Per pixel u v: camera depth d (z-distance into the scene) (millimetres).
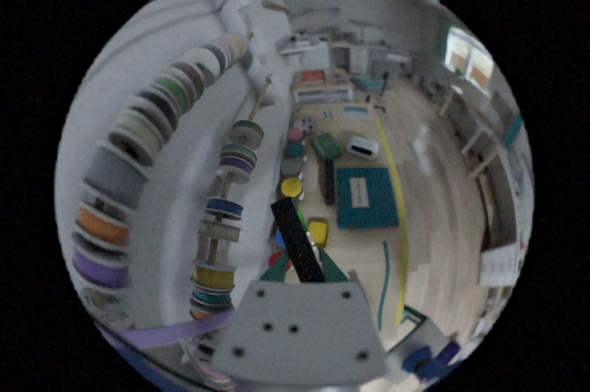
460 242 867
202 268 127
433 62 1297
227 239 151
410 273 970
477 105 602
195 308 104
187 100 90
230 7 101
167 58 82
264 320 64
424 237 1062
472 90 564
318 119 722
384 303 336
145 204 103
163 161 126
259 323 61
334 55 2548
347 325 57
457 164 1206
